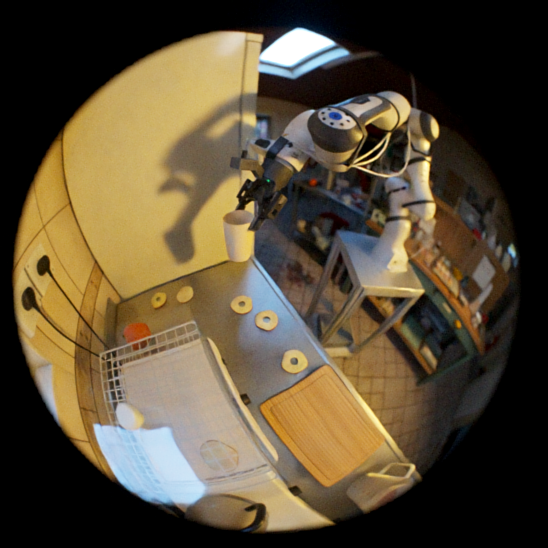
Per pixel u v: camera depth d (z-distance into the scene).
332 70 0.656
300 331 0.449
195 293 0.523
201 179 0.408
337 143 0.186
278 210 0.330
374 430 0.216
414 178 0.328
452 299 0.579
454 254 0.757
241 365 0.376
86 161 0.137
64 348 0.117
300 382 0.334
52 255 0.125
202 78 0.152
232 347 0.409
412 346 1.008
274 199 0.313
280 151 0.273
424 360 0.885
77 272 0.244
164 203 0.395
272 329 0.449
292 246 2.248
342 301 1.643
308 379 0.339
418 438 0.442
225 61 0.117
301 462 0.185
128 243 0.398
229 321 0.462
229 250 0.405
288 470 0.178
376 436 0.201
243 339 0.427
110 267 0.396
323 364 0.381
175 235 0.487
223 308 0.491
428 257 0.772
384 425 0.712
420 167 0.283
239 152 0.406
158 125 0.217
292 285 1.768
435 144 1.072
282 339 0.431
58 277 0.150
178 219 0.457
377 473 0.107
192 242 0.541
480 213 0.712
